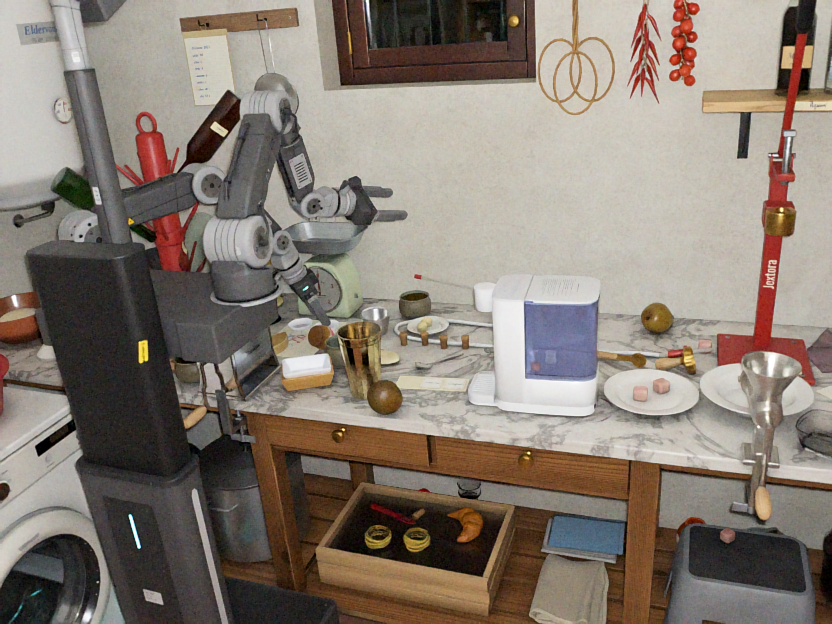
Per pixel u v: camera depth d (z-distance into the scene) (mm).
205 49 2108
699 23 1703
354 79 2153
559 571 2059
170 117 2284
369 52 2109
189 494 1457
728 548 1822
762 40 1672
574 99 1863
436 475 2471
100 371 1375
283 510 1966
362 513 2262
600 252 1992
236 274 1417
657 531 2191
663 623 1865
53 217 2456
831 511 2051
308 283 1940
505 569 2127
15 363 2029
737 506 1455
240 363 1719
